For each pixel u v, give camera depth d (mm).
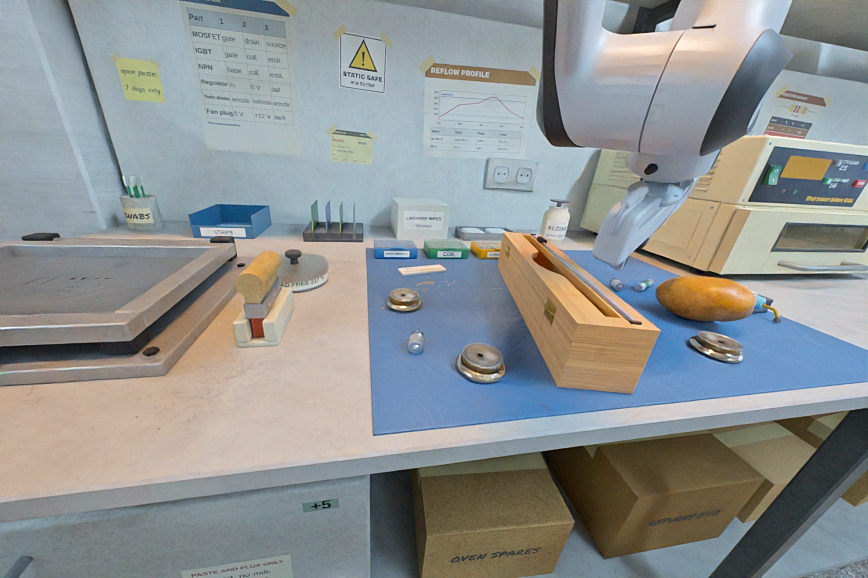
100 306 306
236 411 236
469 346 308
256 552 451
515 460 802
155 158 699
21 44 538
